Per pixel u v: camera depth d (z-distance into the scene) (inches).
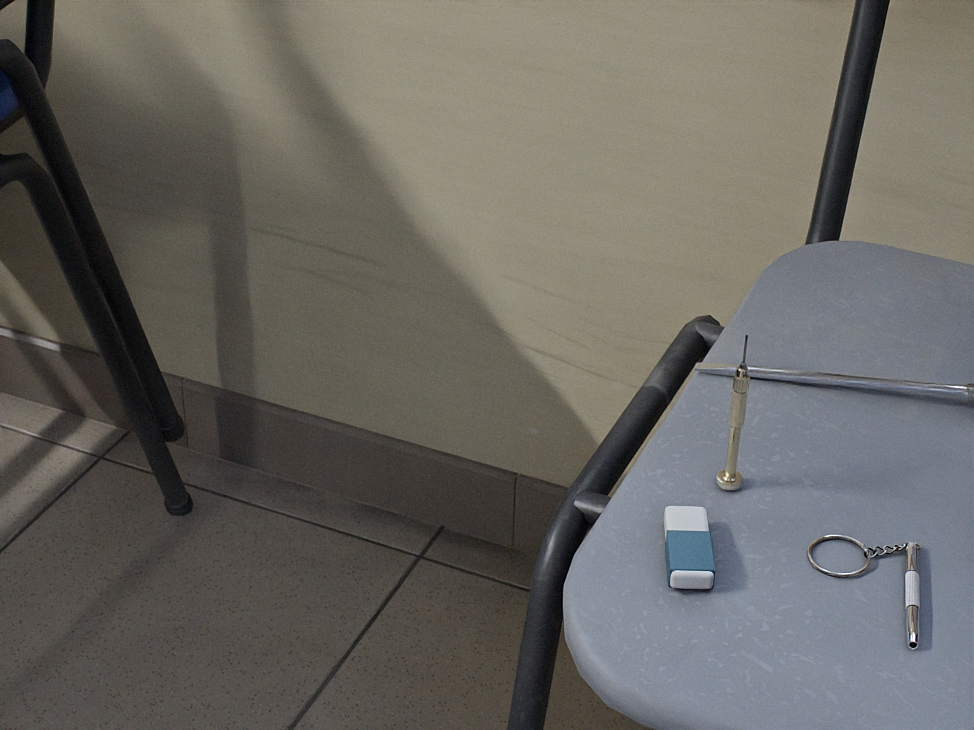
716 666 29.05
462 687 52.51
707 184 48.10
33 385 64.35
